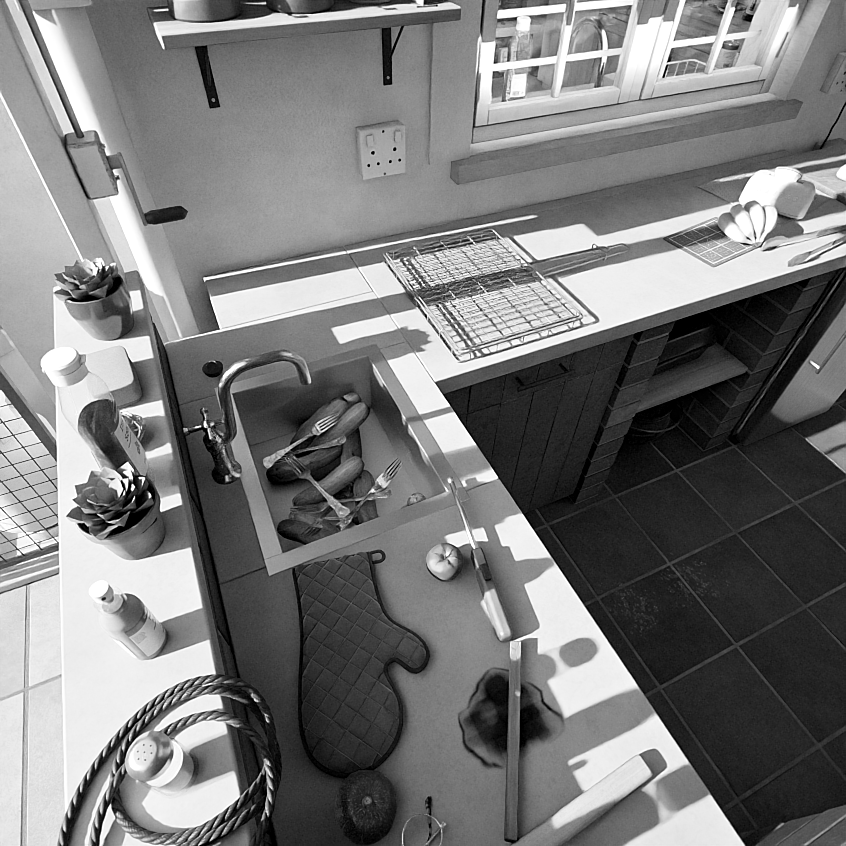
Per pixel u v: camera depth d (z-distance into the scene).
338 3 1.077
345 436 1.182
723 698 1.604
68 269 0.906
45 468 1.558
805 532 1.981
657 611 1.776
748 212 1.565
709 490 2.098
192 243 1.370
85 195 0.918
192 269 1.416
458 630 0.821
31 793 1.423
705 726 1.554
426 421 1.099
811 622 1.760
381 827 0.627
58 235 1.233
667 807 0.679
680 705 1.589
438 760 0.708
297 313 1.326
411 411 1.114
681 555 1.912
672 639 1.716
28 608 1.749
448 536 0.926
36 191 1.159
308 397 1.239
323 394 1.253
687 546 1.936
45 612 1.740
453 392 1.305
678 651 1.692
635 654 1.686
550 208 1.699
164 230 1.321
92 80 0.989
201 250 1.392
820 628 1.748
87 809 0.512
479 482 1.002
